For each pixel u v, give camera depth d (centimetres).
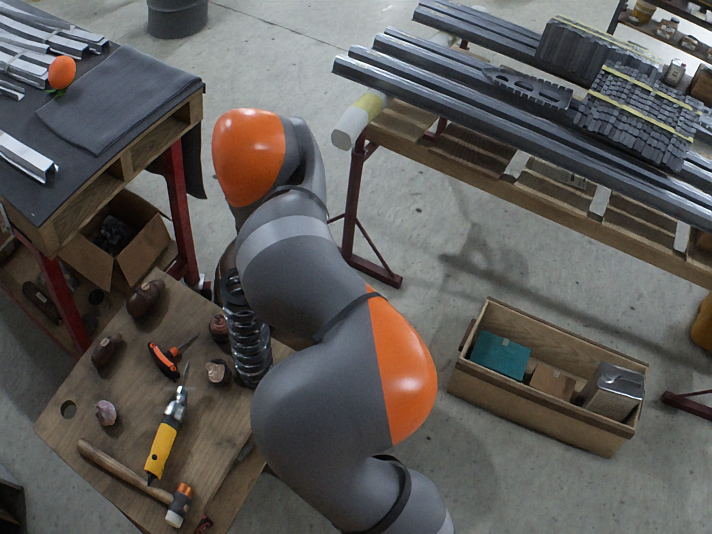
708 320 267.3
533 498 195.7
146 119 123.0
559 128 203.5
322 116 299.4
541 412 207.4
